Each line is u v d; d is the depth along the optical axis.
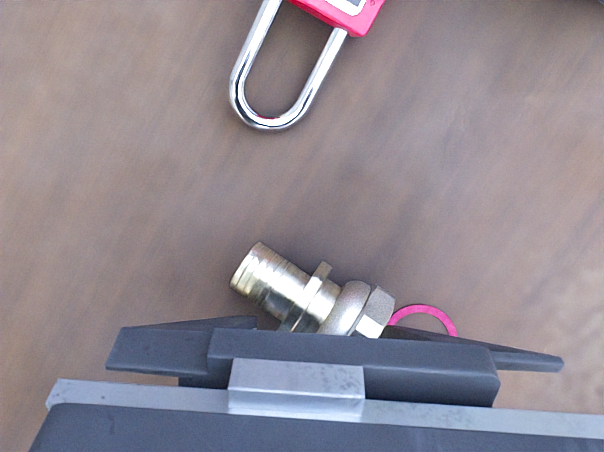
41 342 0.214
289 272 0.181
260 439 0.082
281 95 0.195
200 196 0.202
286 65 0.194
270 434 0.082
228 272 0.205
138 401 0.087
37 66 0.201
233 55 0.195
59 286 0.211
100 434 0.081
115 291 0.210
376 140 0.195
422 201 0.197
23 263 0.211
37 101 0.202
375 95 0.193
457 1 0.187
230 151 0.199
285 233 0.202
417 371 0.089
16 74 0.202
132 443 0.080
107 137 0.202
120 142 0.202
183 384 0.095
